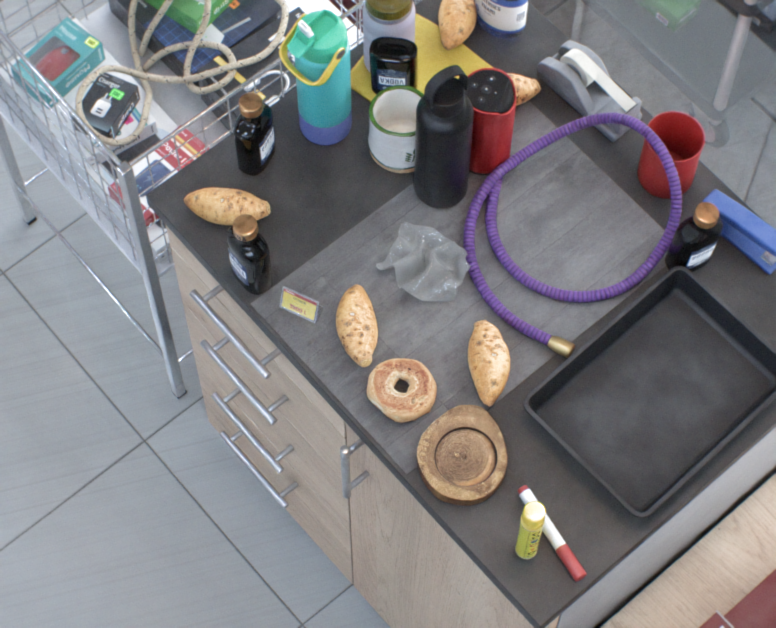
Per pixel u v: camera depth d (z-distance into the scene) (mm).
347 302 2336
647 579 2527
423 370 2314
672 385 2336
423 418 2316
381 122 2481
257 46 2990
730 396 2330
